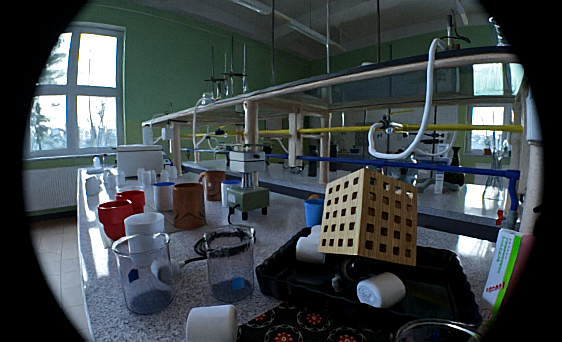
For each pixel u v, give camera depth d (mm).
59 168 2891
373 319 283
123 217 544
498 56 383
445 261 425
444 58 476
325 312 322
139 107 3721
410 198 400
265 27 5124
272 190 1583
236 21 4597
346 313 303
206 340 249
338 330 298
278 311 338
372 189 375
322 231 449
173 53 4002
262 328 303
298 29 3874
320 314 331
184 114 1490
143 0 3348
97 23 3058
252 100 968
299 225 706
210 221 735
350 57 5828
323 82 699
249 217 778
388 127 692
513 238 247
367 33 5278
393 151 5297
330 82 682
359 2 3657
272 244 574
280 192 1526
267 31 5202
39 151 2861
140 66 3640
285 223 723
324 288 386
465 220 800
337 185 451
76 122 3213
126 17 3344
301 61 6441
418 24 4550
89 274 399
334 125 6383
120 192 690
